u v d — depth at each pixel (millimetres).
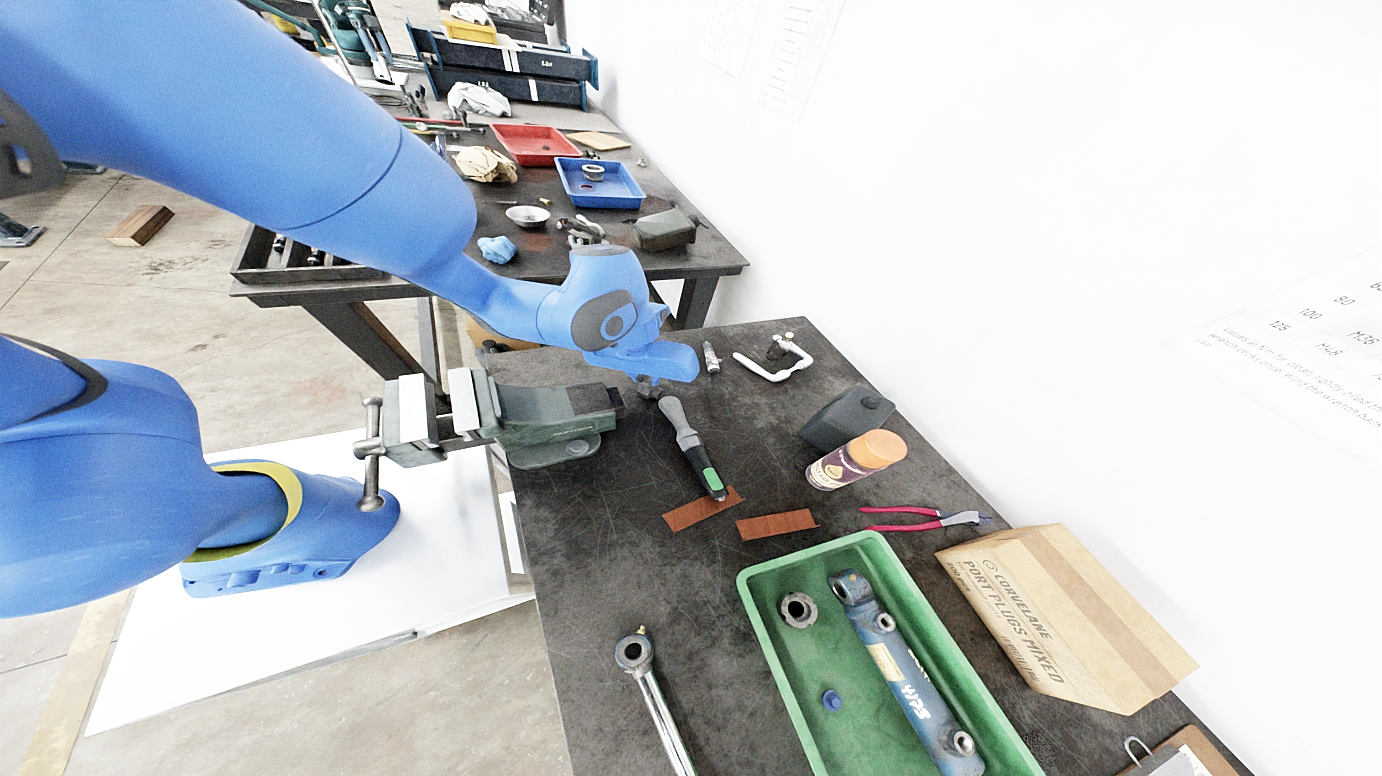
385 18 6018
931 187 676
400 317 1839
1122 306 504
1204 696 547
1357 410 376
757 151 1061
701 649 474
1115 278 502
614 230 1138
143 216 1924
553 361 750
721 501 603
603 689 432
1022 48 517
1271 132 375
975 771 403
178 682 421
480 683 1014
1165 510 525
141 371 321
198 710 899
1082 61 472
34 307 1537
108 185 2125
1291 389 406
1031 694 503
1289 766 491
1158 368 491
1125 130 458
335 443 627
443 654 1041
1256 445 439
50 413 242
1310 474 413
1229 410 449
